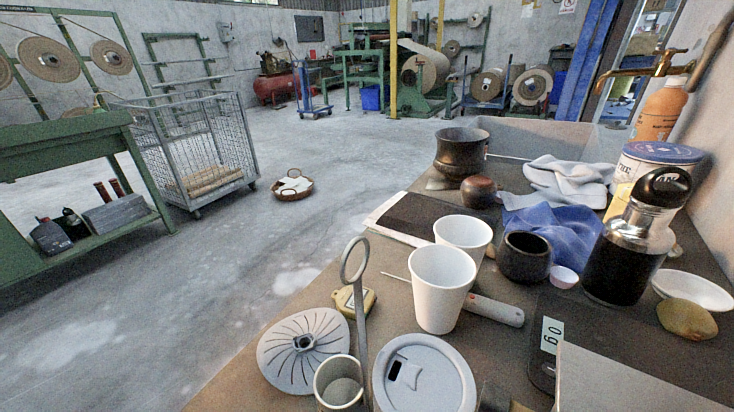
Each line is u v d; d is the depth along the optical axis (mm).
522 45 6472
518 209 698
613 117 3683
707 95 729
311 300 494
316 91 7583
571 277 495
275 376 368
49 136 1563
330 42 8363
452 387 251
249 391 370
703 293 451
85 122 1662
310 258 1893
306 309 478
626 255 401
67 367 1344
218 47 5726
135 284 1778
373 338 425
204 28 5438
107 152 1825
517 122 1392
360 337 235
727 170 573
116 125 1776
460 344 409
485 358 390
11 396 1256
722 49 730
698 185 650
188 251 2034
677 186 370
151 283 1776
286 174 3126
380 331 434
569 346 223
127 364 1330
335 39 8511
